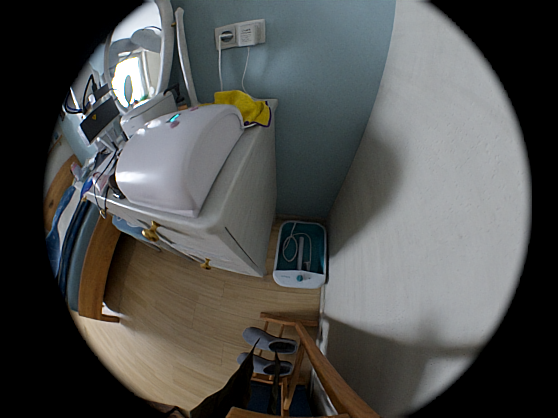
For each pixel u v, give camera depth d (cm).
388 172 30.7
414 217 20.7
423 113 16.3
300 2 12.9
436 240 14.5
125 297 51.4
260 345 45.1
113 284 52.7
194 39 19.8
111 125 14.9
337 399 5.6
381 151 33.9
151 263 73.6
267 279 78.0
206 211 15.5
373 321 24.1
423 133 17.5
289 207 90.1
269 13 16.3
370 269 33.2
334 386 8.3
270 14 16.6
